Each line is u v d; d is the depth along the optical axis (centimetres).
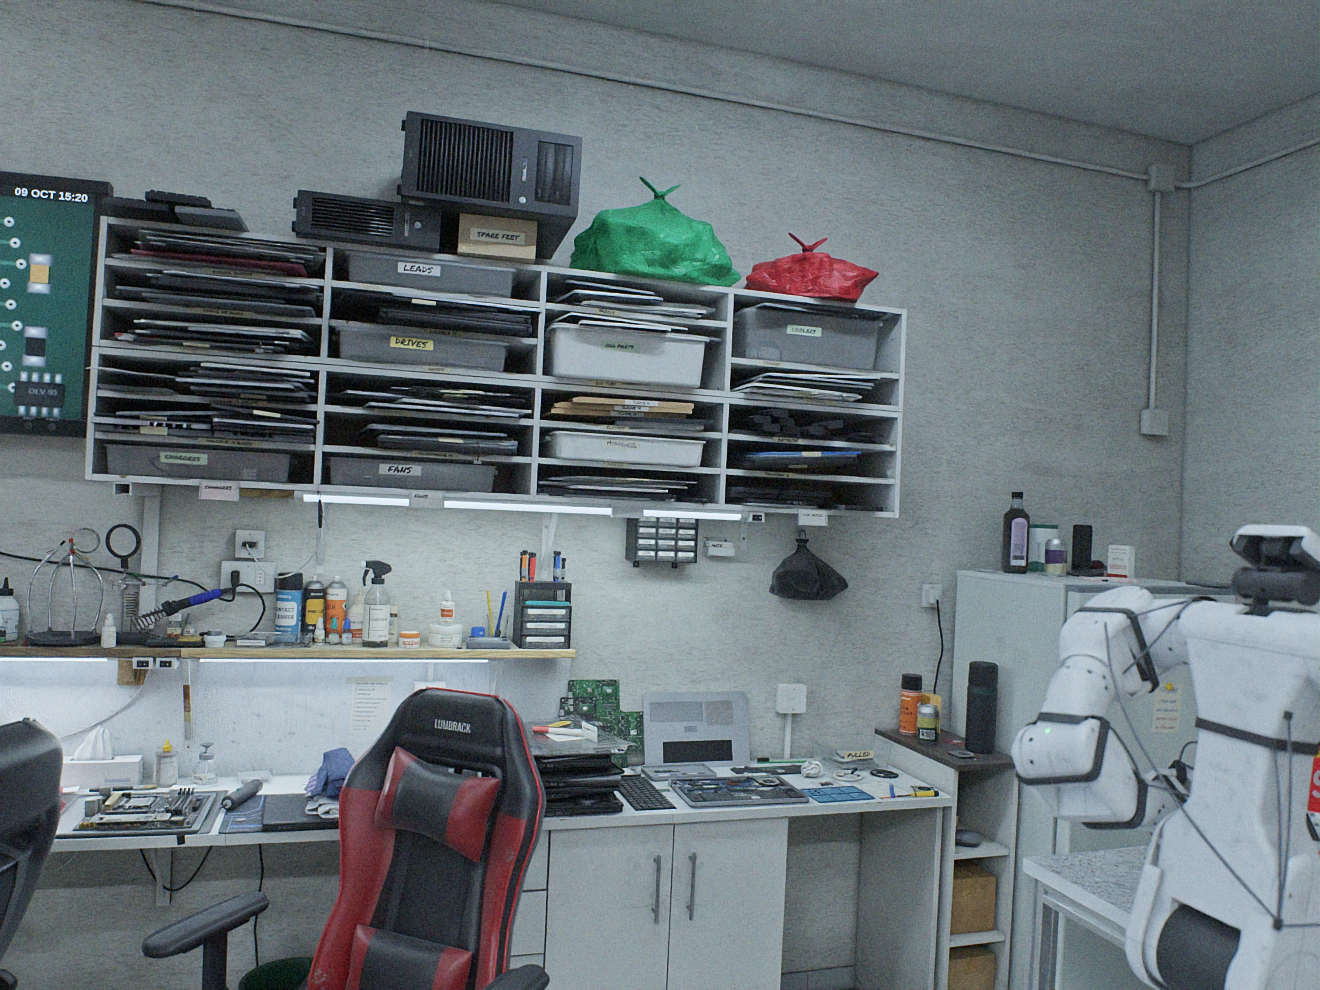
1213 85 302.5
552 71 279.8
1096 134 338.2
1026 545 303.6
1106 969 261.8
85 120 243.3
